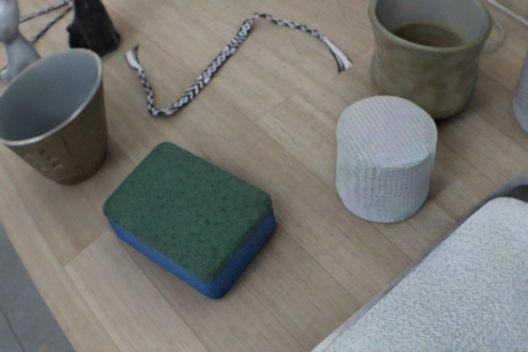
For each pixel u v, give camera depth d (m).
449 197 0.376
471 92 0.378
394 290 0.304
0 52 0.462
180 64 0.433
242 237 0.327
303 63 0.429
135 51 0.441
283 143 0.394
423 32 0.392
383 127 0.327
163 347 0.332
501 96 0.417
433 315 0.280
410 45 0.322
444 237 0.340
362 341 0.279
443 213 0.371
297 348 0.333
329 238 0.362
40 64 0.340
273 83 0.420
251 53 0.436
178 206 0.335
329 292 0.347
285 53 0.435
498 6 0.468
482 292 0.276
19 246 0.362
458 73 0.349
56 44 0.457
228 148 0.393
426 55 0.327
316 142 0.394
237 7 0.465
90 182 0.383
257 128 0.400
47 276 0.352
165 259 0.332
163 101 0.415
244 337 0.335
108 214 0.334
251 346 0.333
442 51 0.322
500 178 0.383
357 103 0.336
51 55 0.340
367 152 0.319
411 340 0.270
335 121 0.403
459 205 0.373
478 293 0.277
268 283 0.350
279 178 0.382
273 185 0.379
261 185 0.379
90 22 0.404
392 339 0.274
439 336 0.265
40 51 0.455
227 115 0.406
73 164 0.353
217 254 0.321
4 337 1.268
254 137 0.397
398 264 0.355
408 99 0.370
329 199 0.375
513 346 0.281
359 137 0.324
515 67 0.432
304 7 0.462
